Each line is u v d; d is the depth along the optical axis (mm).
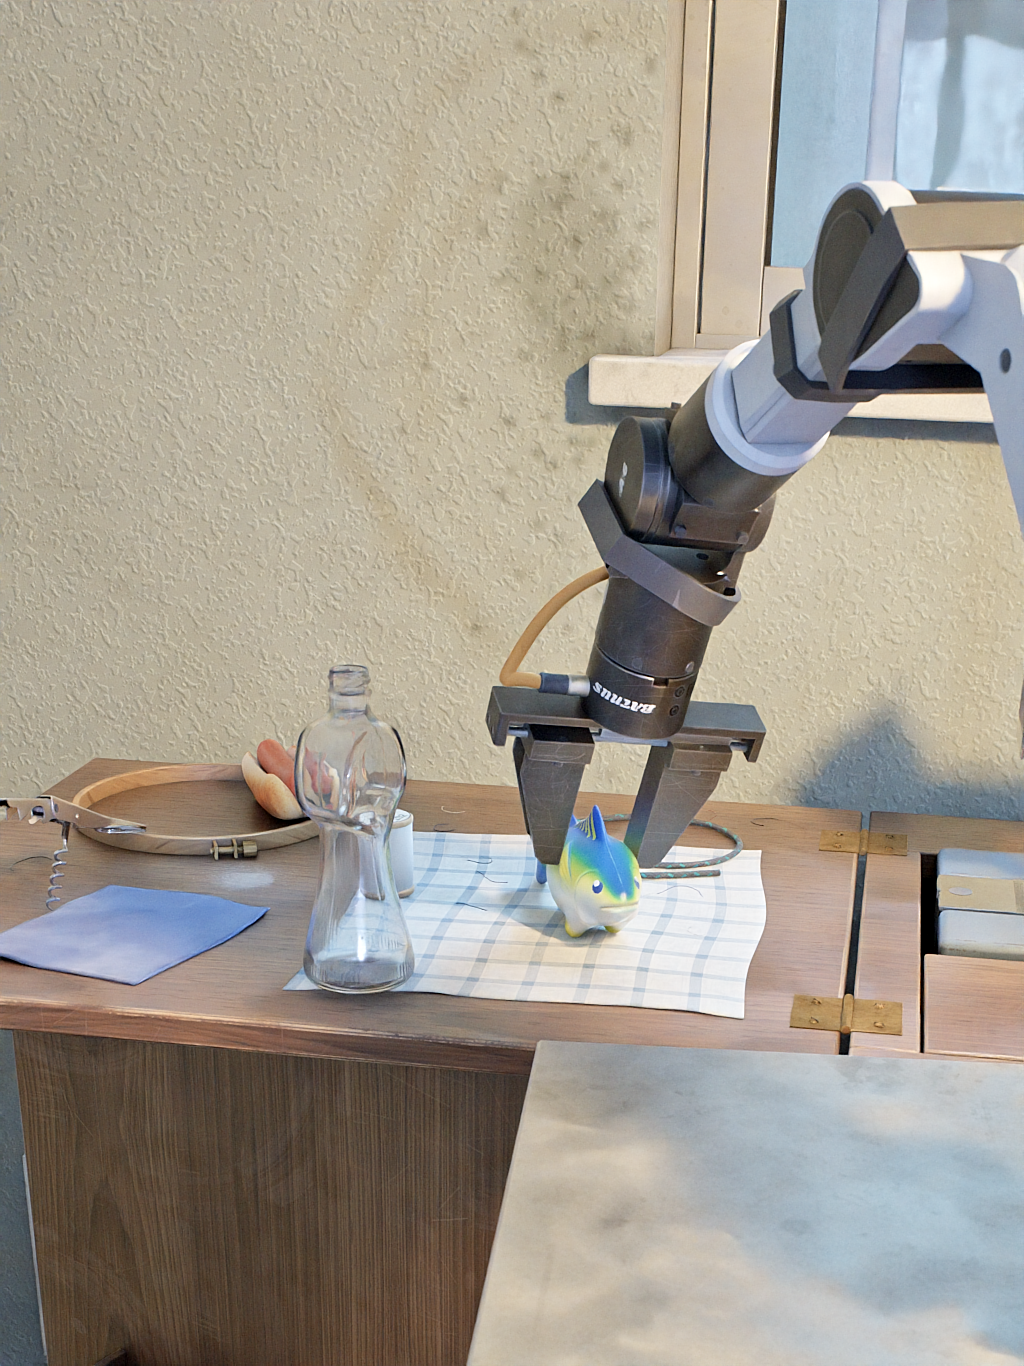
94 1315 1291
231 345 1333
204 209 1299
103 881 1164
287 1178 1145
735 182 1331
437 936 1093
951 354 706
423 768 1439
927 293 654
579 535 1351
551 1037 968
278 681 1428
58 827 1257
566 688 1008
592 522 953
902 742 1377
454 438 1337
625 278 1277
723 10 1289
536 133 1249
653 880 1192
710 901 1159
